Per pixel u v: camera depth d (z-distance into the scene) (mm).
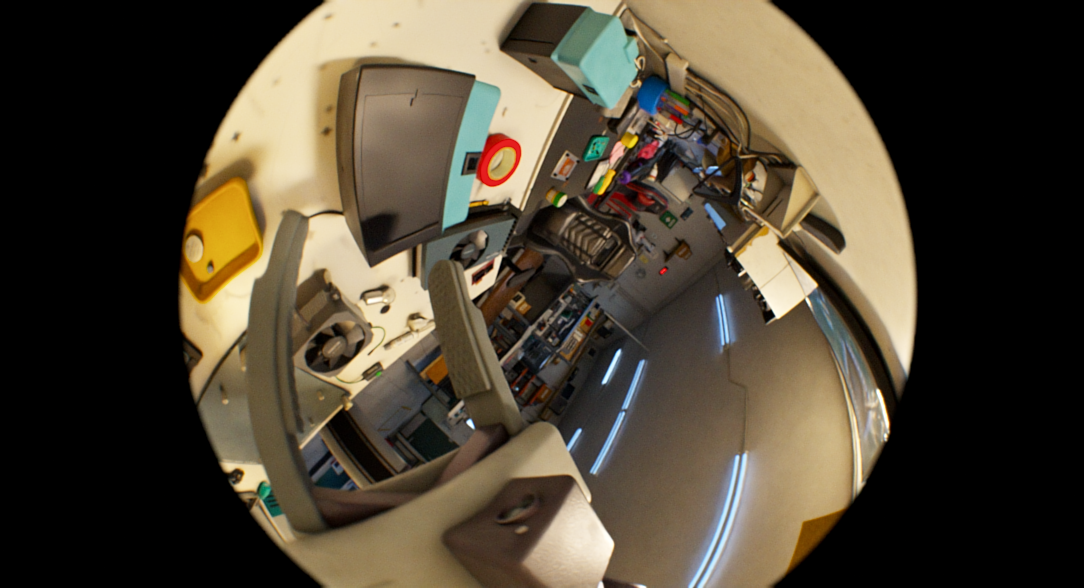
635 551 746
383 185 76
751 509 385
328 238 110
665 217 3692
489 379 80
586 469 2522
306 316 97
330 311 110
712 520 568
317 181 72
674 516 870
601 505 1623
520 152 230
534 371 5263
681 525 732
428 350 2322
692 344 2786
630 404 3124
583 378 6163
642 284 4968
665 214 3659
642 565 552
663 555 546
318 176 71
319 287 123
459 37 65
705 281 3640
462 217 155
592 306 3838
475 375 79
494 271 505
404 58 55
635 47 88
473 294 493
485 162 199
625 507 1366
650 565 511
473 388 79
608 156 529
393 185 82
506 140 194
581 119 284
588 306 4051
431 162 92
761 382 1180
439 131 80
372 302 193
